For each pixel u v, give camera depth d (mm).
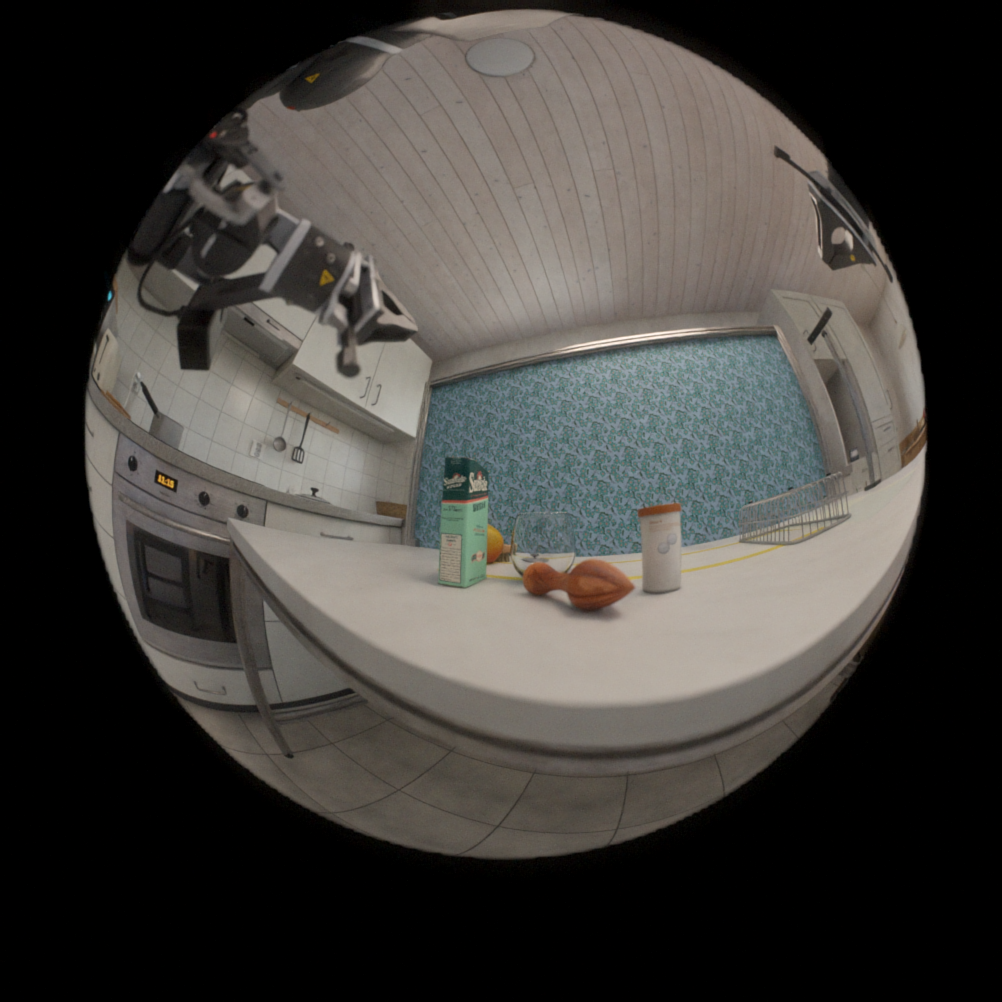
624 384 829
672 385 754
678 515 224
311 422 1239
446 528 314
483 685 75
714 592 150
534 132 605
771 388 574
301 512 661
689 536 578
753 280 1059
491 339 2095
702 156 455
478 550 332
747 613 85
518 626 157
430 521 933
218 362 654
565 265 1388
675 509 222
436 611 180
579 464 797
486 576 380
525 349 2021
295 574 178
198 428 556
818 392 602
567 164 762
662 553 211
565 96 380
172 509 214
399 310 208
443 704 74
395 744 348
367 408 1309
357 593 186
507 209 1048
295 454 1113
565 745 53
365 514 917
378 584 238
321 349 1016
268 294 108
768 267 888
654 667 72
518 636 137
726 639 69
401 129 528
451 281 1530
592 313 1757
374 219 1015
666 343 812
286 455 1056
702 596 151
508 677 83
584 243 1218
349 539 795
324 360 1037
